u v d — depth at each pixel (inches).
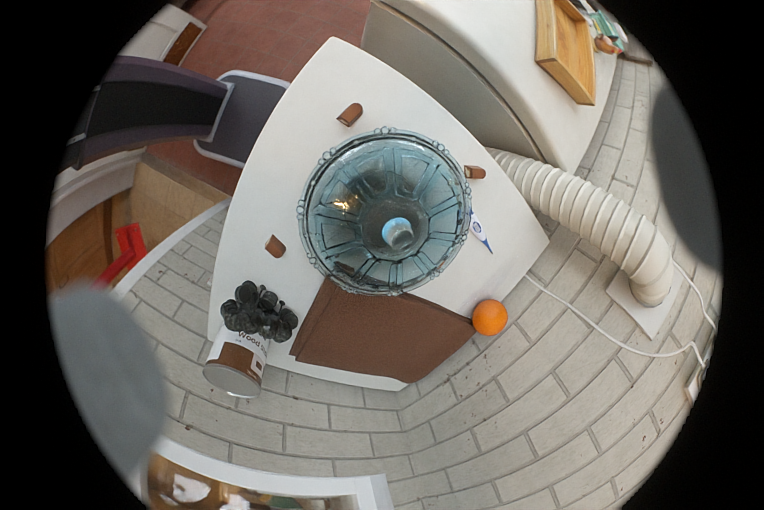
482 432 12.98
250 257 10.74
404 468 14.69
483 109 12.96
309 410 15.86
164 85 6.30
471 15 5.04
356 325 13.93
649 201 6.40
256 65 22.79
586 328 10.15
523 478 7.40
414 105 8.32
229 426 9.88
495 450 10.99
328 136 8.49
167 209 31.87
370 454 14.81
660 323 4.21
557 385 10.19
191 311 14.90
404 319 14.37
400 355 16.90
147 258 13.49
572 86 6.51
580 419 7.10
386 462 14.65
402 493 11.78
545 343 12.73
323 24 20.71
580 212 8.94
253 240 10.29
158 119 8.73
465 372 17.89
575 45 4.45
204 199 34.40
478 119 15.12
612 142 9.83
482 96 11.29
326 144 8.67
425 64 11.25
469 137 9.56
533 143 12.44
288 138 8.10
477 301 16.45
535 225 13.58
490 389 14.84
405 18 6.60
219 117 20.47
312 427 14.50
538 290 15.21
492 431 12.34
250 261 10.87
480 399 15.07
